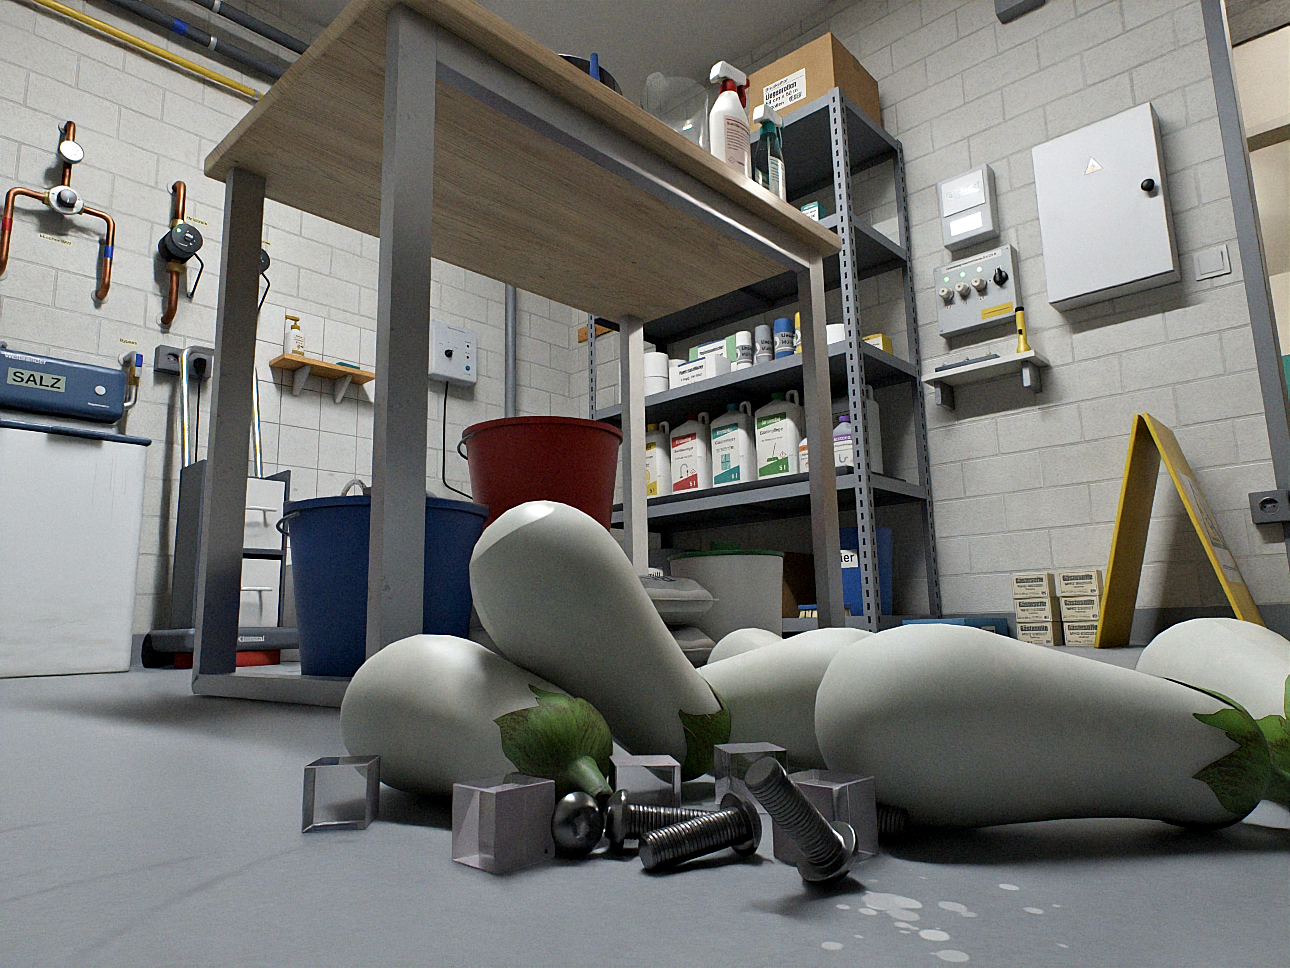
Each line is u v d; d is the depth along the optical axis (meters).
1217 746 0.283
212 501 1.223
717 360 2.979
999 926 0.210
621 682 0.372
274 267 3.080
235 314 1.284
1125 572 2.165
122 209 2.724
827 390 1.613
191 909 0.239
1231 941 0.196
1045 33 2.705
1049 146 2.549
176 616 2.416
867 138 2.945
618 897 0.240
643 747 0.383
